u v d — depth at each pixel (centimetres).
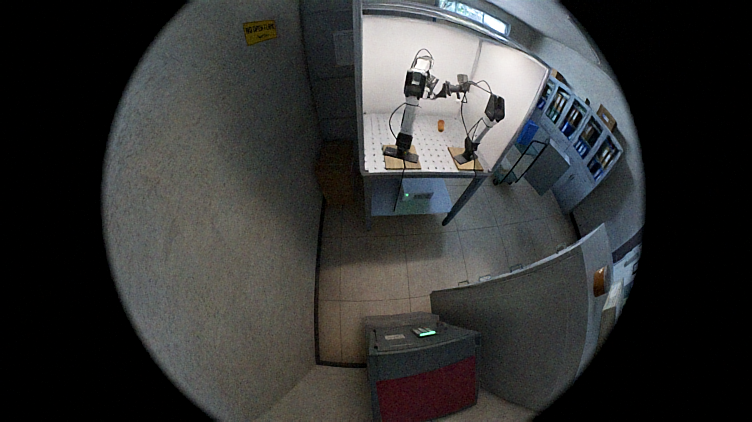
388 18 58.9
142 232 8.5
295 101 89.6
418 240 155.2
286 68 68.3
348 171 133.9
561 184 168.3
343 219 166.4
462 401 21.8
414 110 69.3
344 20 66.6
